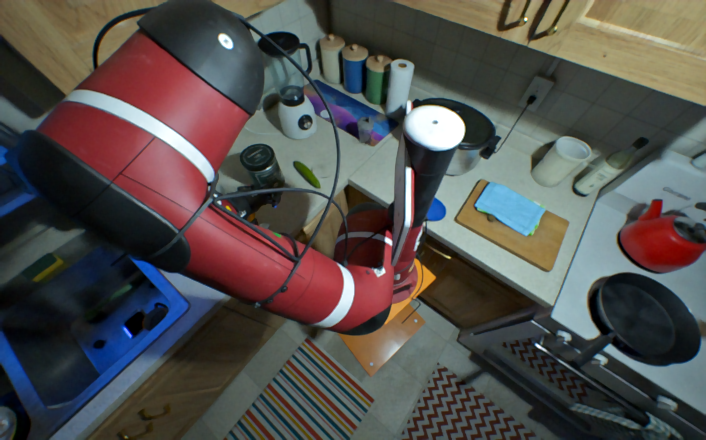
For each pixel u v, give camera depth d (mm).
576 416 1224
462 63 1042
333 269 356
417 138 313
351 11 1181
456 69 1073
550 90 923
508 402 1441
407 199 327
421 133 313
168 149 182
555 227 920
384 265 485
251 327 1196
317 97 1308
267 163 878
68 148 155
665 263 808
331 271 348
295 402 1427
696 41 482
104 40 513
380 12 1102
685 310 744
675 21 479
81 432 640
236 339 1145
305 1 1130
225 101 220
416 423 1386
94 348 893
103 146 161
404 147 403
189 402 1111
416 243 587
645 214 859
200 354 975
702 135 768
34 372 716
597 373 857
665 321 765
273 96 1252
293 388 1459
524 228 903
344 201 1253
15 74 635
